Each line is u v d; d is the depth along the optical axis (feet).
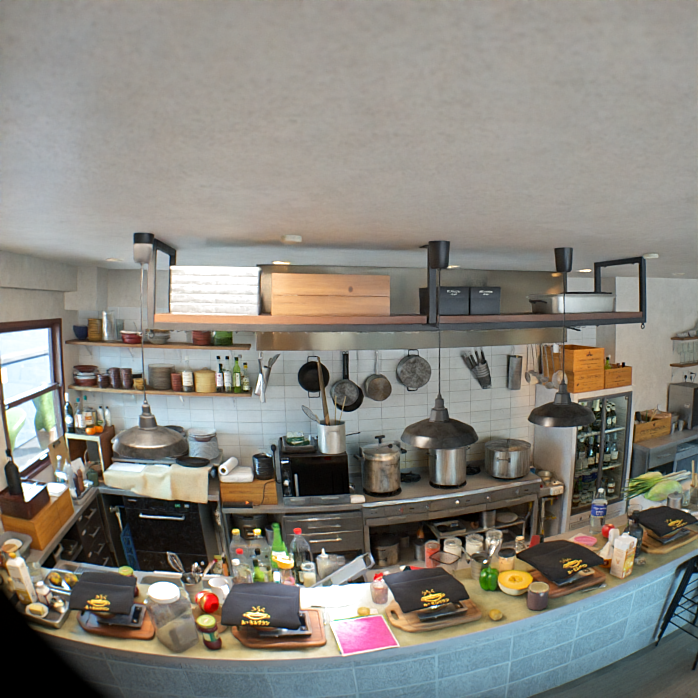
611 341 14.478
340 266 10.064
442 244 6.027
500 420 13.917
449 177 2.964
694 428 13.699
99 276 9.657
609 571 5.993
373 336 10.238
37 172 2.125
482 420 13.718
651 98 1.634
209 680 4.445
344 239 5.876
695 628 7.352
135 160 2.230
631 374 13.220
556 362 13.296
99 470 8.685
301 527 9.964
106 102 1.459
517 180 3.017
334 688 5.085
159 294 10.828
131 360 10.445
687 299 15.547
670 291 15.237
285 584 5.065
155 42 1.130
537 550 6.180
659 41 1.210
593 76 1.505
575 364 12.516
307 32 1.225
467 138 2.227
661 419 13.534
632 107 1.742
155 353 10.702
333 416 12.261
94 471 8.382
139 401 10.446
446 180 3.039
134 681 3.979
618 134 2.071
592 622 6.663
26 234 4.276
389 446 11.333
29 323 7.091
